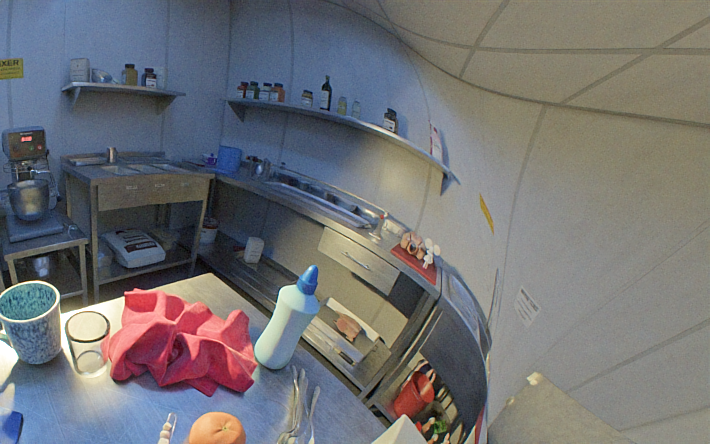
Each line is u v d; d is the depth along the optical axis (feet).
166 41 4.957
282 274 6.153
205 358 1.168
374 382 3.297
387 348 4.196
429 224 2.818
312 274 0.939
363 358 3.847
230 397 1.097
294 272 6.536
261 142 6.193
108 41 4.533
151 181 5.024
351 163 4.175
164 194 5.333
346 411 0.971
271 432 0.943
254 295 5.712
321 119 4.381
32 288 1.228
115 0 3.821
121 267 6.438
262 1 3.547
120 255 6.382
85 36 4.273
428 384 2.533
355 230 3.290
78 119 5.480
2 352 1.271
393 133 2.488
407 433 0.552
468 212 1.468
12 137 3.757
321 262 5.691
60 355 1.279
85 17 3.942
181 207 8.352
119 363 1.138
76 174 5.052
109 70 5.016
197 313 1.496
